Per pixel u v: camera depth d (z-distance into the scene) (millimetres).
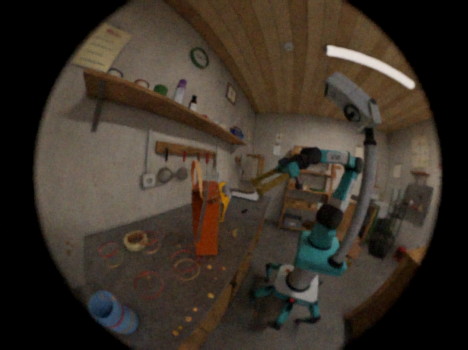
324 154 332
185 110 446
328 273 237
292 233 1656
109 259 124
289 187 1757
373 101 117
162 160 552
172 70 412
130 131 336
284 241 1443
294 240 1444
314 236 413
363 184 214
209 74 715
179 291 158
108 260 118
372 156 179
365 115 163
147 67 269
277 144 2026
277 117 1991
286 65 731
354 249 672
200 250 327
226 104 1086
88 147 154
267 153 2149
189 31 313
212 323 187
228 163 1358
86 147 145
